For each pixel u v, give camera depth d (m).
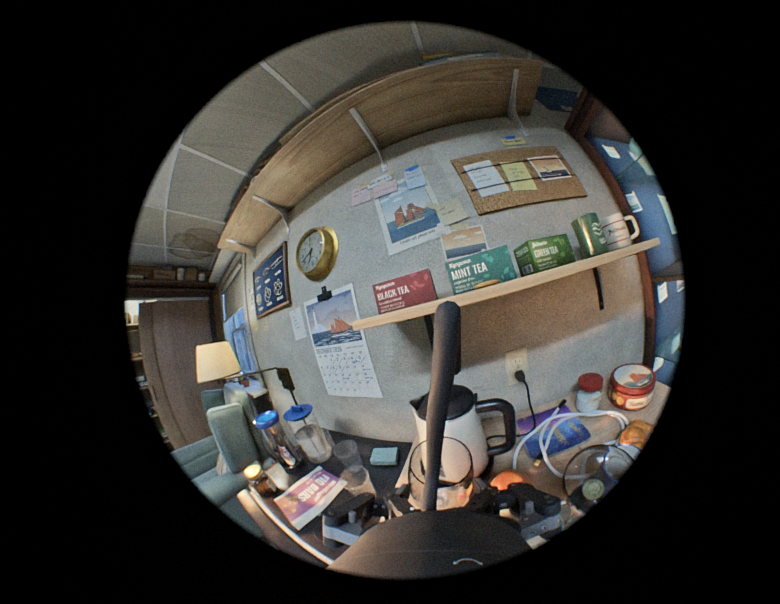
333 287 0.556
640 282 0.195
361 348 0.518
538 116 0.270
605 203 0.236
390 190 0.478
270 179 0.422
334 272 0.554
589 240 0.206
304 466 0.312
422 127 0.407
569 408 0.247
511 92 0.201
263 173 0.375
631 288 0.218
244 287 0.832
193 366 0.751
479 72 0.156
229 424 0.385
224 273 1.079
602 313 0.275
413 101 0.288
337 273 0.549
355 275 0.525
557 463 0.135
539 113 0.264
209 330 1.064
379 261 0.497
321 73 0.204
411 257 0.465
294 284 0.633
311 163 0.448
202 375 0.330
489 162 0.367
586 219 0.197
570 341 0.319
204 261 0.954
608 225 0.183
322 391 0.598
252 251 0.761
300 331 0.622
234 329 1.254
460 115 0.349
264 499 0.130
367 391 0.518
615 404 0.141
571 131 0.212
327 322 0.563
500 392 0.387
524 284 0.205
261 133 0.360
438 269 0.442
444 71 0.171
